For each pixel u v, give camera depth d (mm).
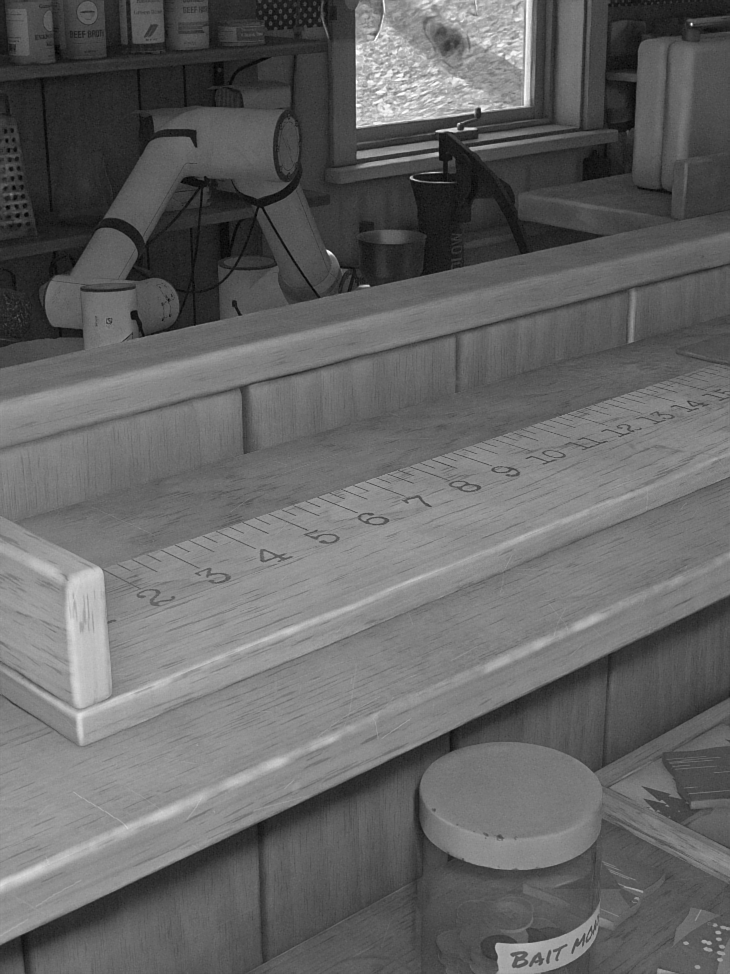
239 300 2863
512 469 639
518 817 711
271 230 2636
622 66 3706
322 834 806
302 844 797
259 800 446
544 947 715
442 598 550
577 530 595
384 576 539
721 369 774
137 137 2844
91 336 2171
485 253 3520
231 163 2479
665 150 1016
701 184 947
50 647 450
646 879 852
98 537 605
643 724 988
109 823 416
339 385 730
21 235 2544
